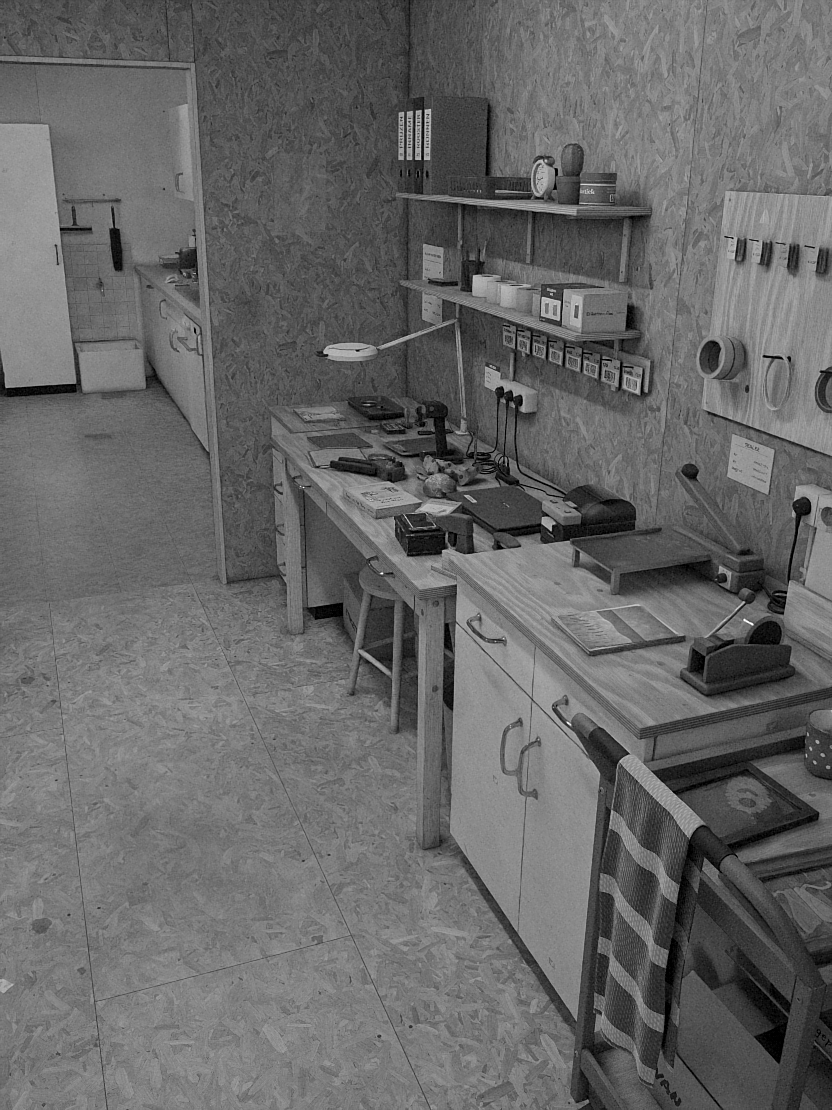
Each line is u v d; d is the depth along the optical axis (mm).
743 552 2161
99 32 3471
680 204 2427
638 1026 1390
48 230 7333
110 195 7842
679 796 1556
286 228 3934
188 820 2794
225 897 2503
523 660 2077
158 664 3653
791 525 2203
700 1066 1574
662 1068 1661
